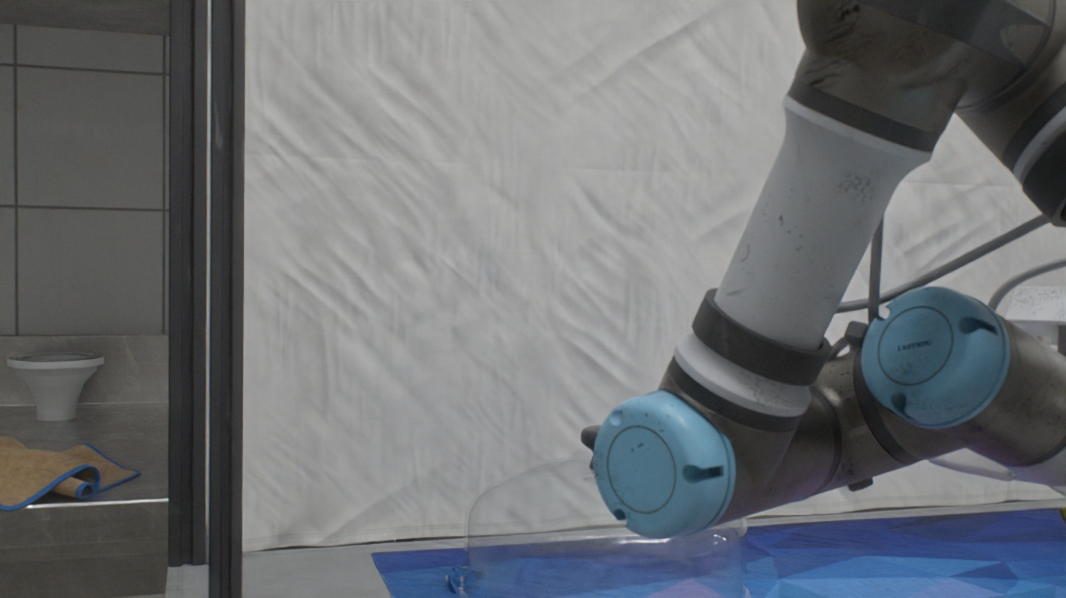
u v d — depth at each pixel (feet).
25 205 5.008
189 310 2.919
